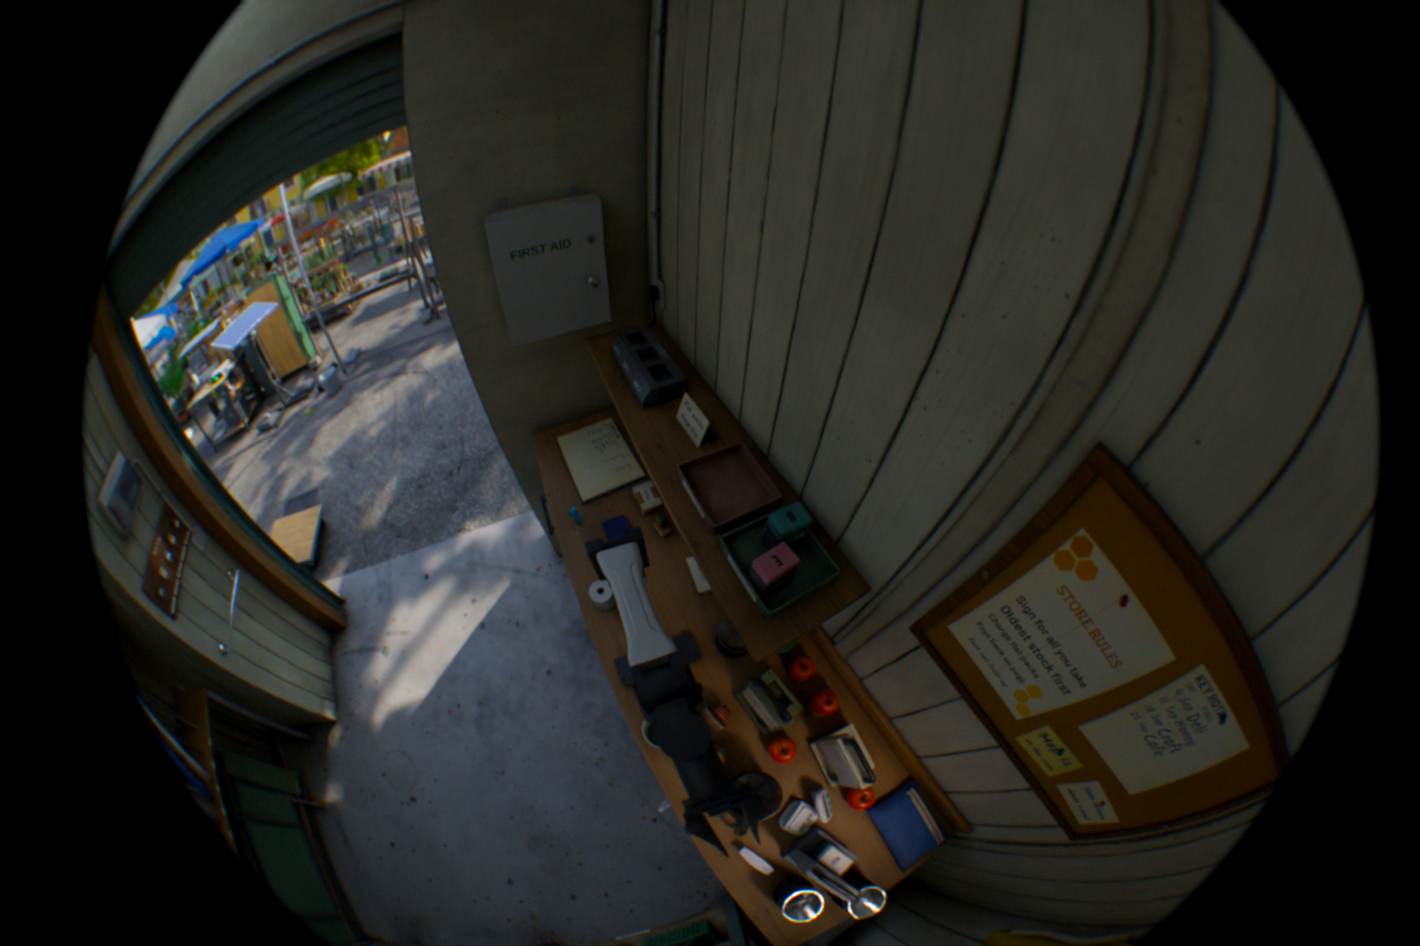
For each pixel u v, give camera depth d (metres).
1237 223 0.070
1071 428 0.261
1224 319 0.110
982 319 0.324
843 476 0.611
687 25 0.515
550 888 0.693
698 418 0.822
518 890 0.640
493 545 1.857
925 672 0.534
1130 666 0.202
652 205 0.913
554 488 1.124
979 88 0.214
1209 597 0.127
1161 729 0.143
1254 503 0.099
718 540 0.675
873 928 0.520
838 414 0.578
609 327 1.216
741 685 0.773
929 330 0.387
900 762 0.628
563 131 0.742
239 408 1.912
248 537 0.734
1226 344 0.112
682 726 0.331
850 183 0.402
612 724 1.316
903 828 0.484
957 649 0.443
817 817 0.546
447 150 0.612
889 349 0.449
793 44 0.359
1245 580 0.098
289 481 1.823
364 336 3.404
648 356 1.019
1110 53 0.090
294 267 4.246
